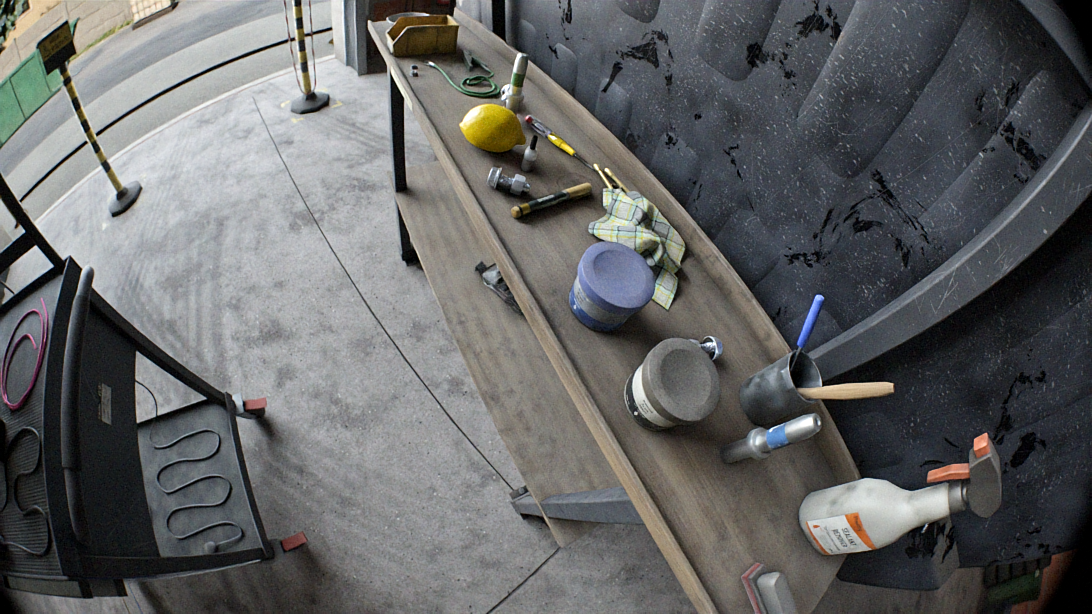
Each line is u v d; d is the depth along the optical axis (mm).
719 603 239
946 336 203
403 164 1023
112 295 917
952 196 163
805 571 260
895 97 183
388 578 782
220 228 1273
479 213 440
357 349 1162
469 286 959
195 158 1468
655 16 413
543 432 784
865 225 279
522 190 478
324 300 1229
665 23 406
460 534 911
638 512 305
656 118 532
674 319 426
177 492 576
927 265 212
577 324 392
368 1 1941
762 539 283
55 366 176
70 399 159
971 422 167
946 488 142
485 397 802
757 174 402
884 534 188
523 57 485
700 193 521
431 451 1037
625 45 503
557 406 826
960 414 184
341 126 1826
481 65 705
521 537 942
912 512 167
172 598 456
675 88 461
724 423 358
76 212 1008
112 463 253
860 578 286
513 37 817
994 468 89
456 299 929
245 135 1646
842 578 327
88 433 221
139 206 1196
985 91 87
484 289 964
